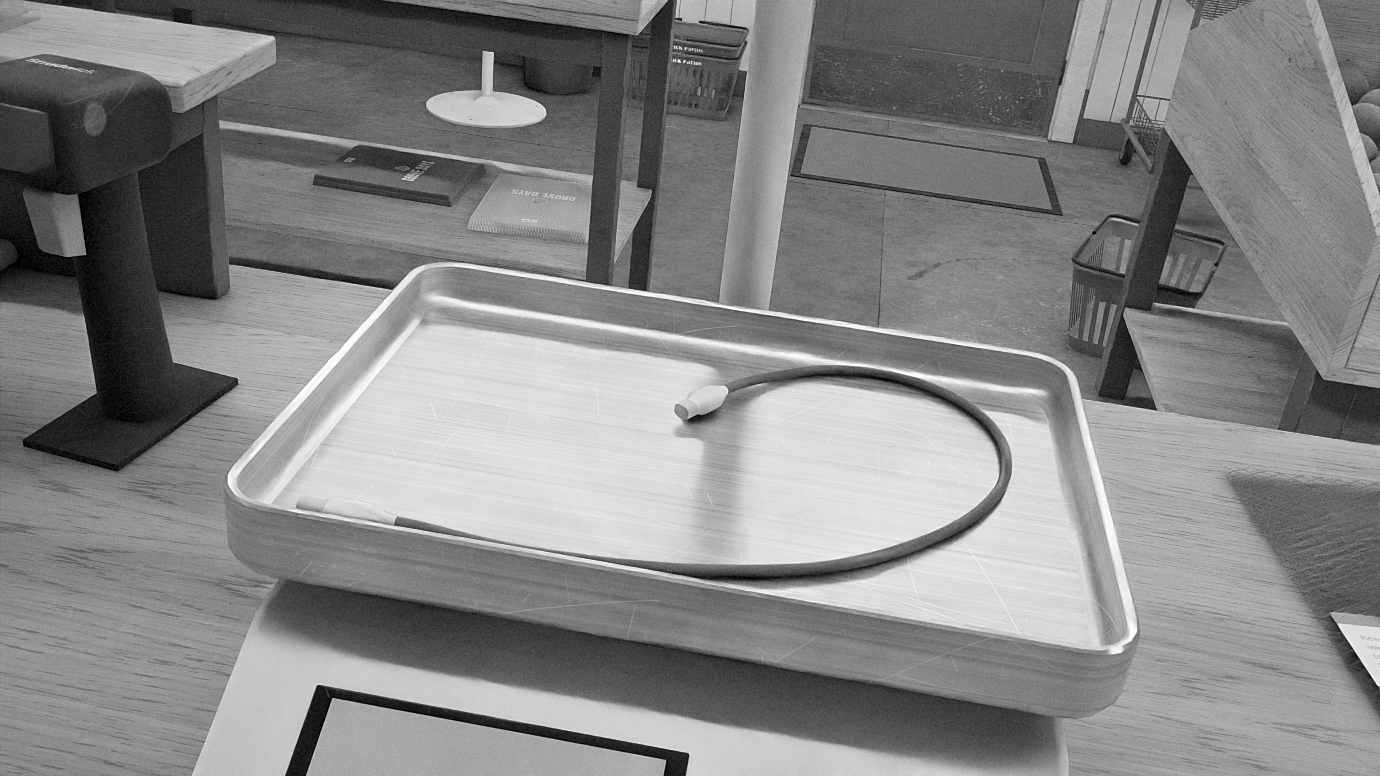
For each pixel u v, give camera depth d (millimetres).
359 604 447
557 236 2566
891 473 510
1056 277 3557
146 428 678
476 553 411
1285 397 2506
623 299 597
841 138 4500
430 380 538
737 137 4403
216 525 616
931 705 431
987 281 3479
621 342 588
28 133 559
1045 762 416
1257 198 2049
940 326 3185
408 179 2728
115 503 623
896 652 404
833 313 3188
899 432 541
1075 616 439
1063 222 3971
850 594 437
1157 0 4300
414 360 553
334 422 500
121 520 612
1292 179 1905
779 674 437
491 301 606
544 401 533
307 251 3191
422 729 417
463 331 582
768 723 421
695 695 426
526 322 597
